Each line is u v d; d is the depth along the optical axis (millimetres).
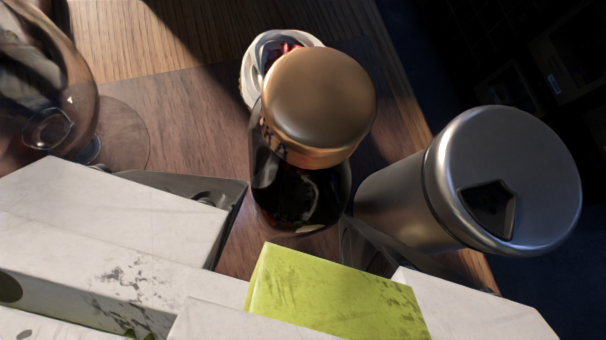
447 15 1520
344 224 136
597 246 1444
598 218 1485
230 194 100
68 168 67
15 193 56
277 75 78
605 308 1367
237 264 196
